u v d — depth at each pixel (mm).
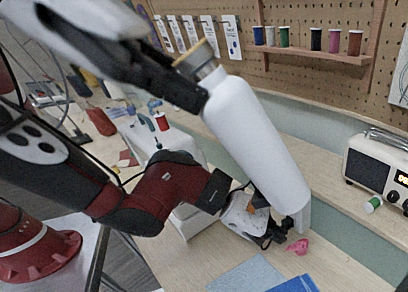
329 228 614
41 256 550
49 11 140
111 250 1623
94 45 145
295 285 565
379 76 431
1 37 2034
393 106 454
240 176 805
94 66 158
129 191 851
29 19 138
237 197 503
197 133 833
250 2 521
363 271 594
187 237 654
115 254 1597
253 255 633
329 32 439
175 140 486
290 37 508
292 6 457
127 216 320
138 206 333
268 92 684
